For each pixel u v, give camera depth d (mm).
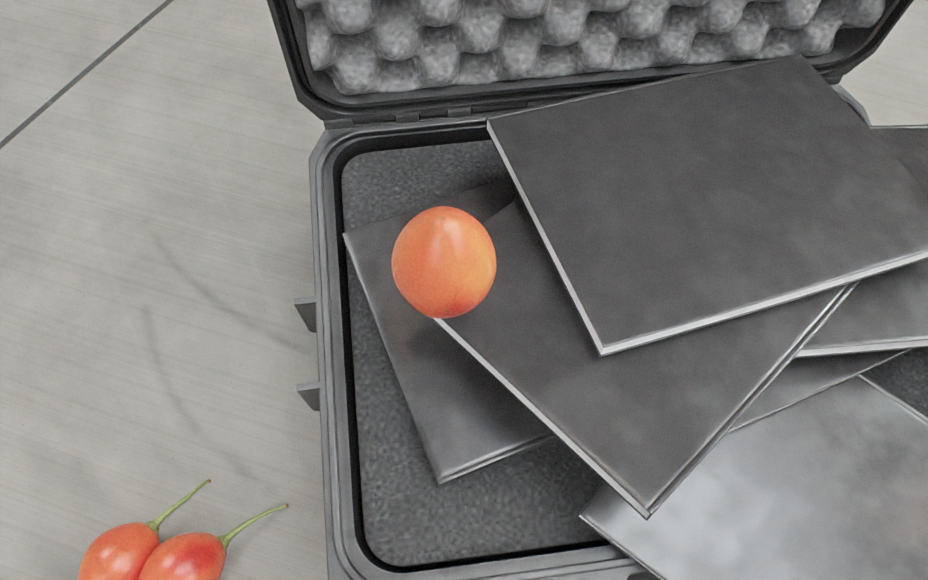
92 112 646
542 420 329
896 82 672
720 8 432
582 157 395
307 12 408
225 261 584
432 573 367
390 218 440
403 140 485
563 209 373
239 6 700
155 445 522
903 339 360
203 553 457
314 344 556
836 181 389
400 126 476
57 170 619
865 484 370
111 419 529
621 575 367
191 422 529
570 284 348
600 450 312
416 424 387
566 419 320
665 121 414
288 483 512
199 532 476
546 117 414
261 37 683
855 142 409
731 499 366
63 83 660
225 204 606
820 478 371
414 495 393
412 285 291
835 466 374
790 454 376
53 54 675
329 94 452
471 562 487
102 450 519
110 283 575
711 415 323
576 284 345
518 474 398
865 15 443
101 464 515
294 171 621
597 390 329
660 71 473
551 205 374
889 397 391
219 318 564
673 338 347
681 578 349
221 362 549
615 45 454
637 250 358
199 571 450
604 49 451
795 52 476
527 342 344
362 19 400
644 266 352
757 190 384
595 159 395
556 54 469
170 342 555
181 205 605
